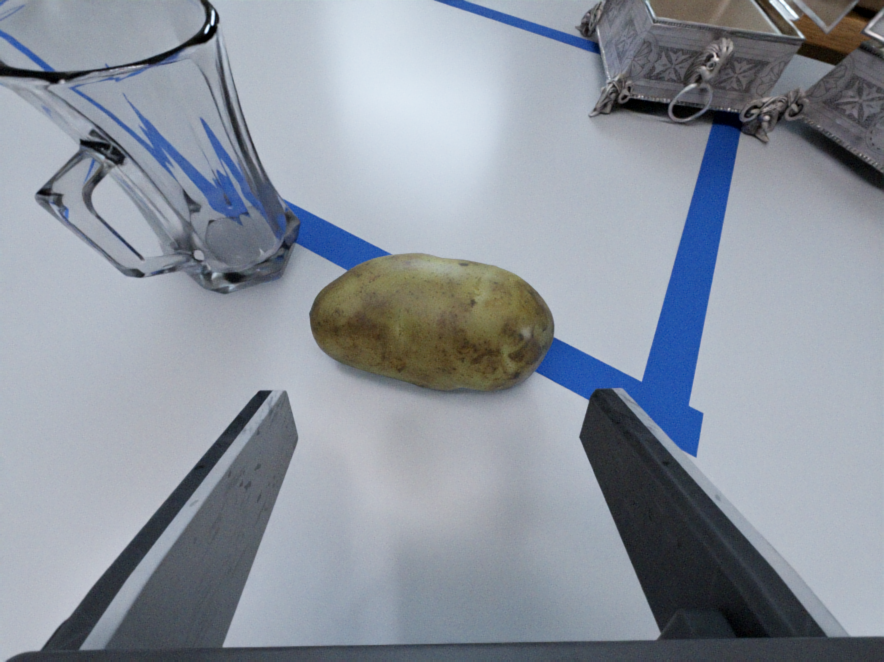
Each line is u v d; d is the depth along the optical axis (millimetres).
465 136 261
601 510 141
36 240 187
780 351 186
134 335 164
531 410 160
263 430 83
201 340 165
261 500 82
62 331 163
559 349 176
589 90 308
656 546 69
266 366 161
